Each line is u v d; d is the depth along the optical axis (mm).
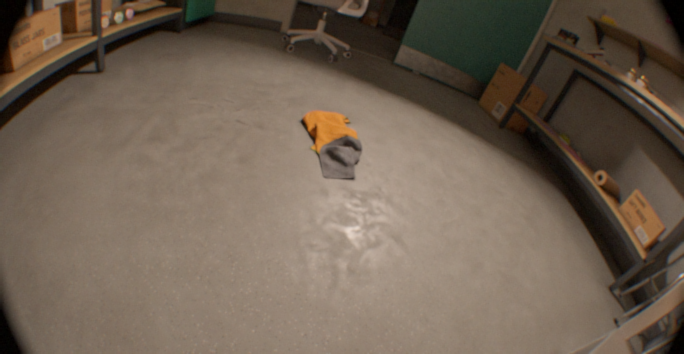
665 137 640
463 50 1972
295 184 620
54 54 410
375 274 500
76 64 707
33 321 145
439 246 615
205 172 549
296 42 1726
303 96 1008
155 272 343
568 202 1278
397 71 1946
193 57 1038
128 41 1044
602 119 1205
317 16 3630
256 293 393
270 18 1794
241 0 1645
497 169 1139
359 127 949
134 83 728
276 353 328
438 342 414
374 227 597
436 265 564
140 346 245
